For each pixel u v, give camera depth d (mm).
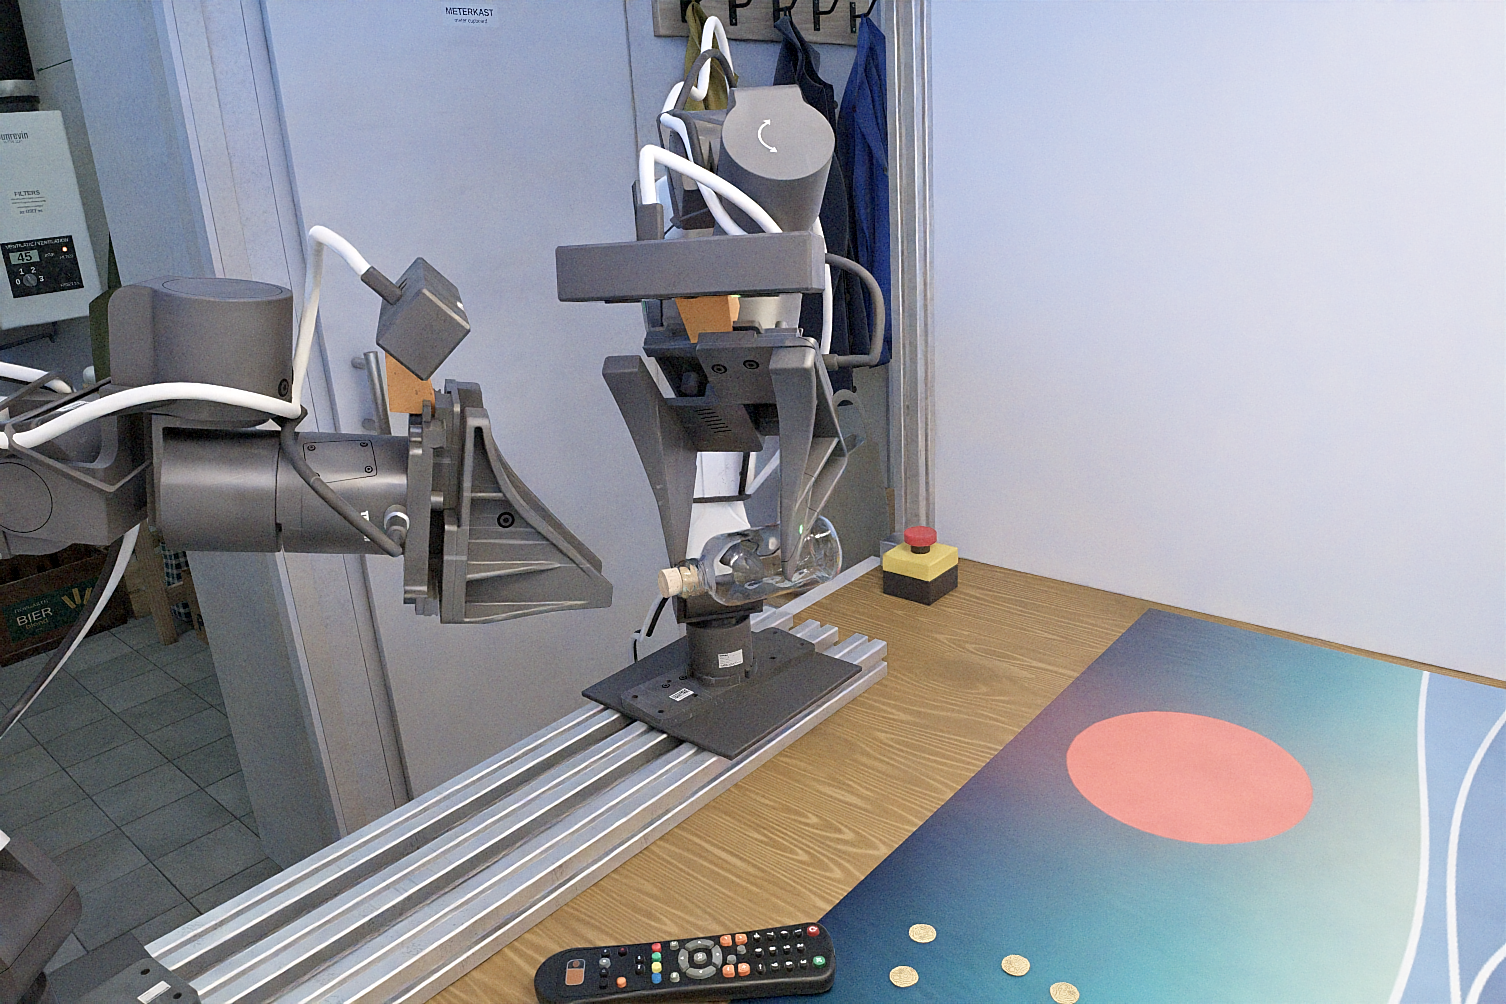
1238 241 1051
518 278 1838
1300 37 960
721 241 465
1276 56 978
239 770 2555
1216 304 1084
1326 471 1058
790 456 526
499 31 1719
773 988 680
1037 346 1233
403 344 415
